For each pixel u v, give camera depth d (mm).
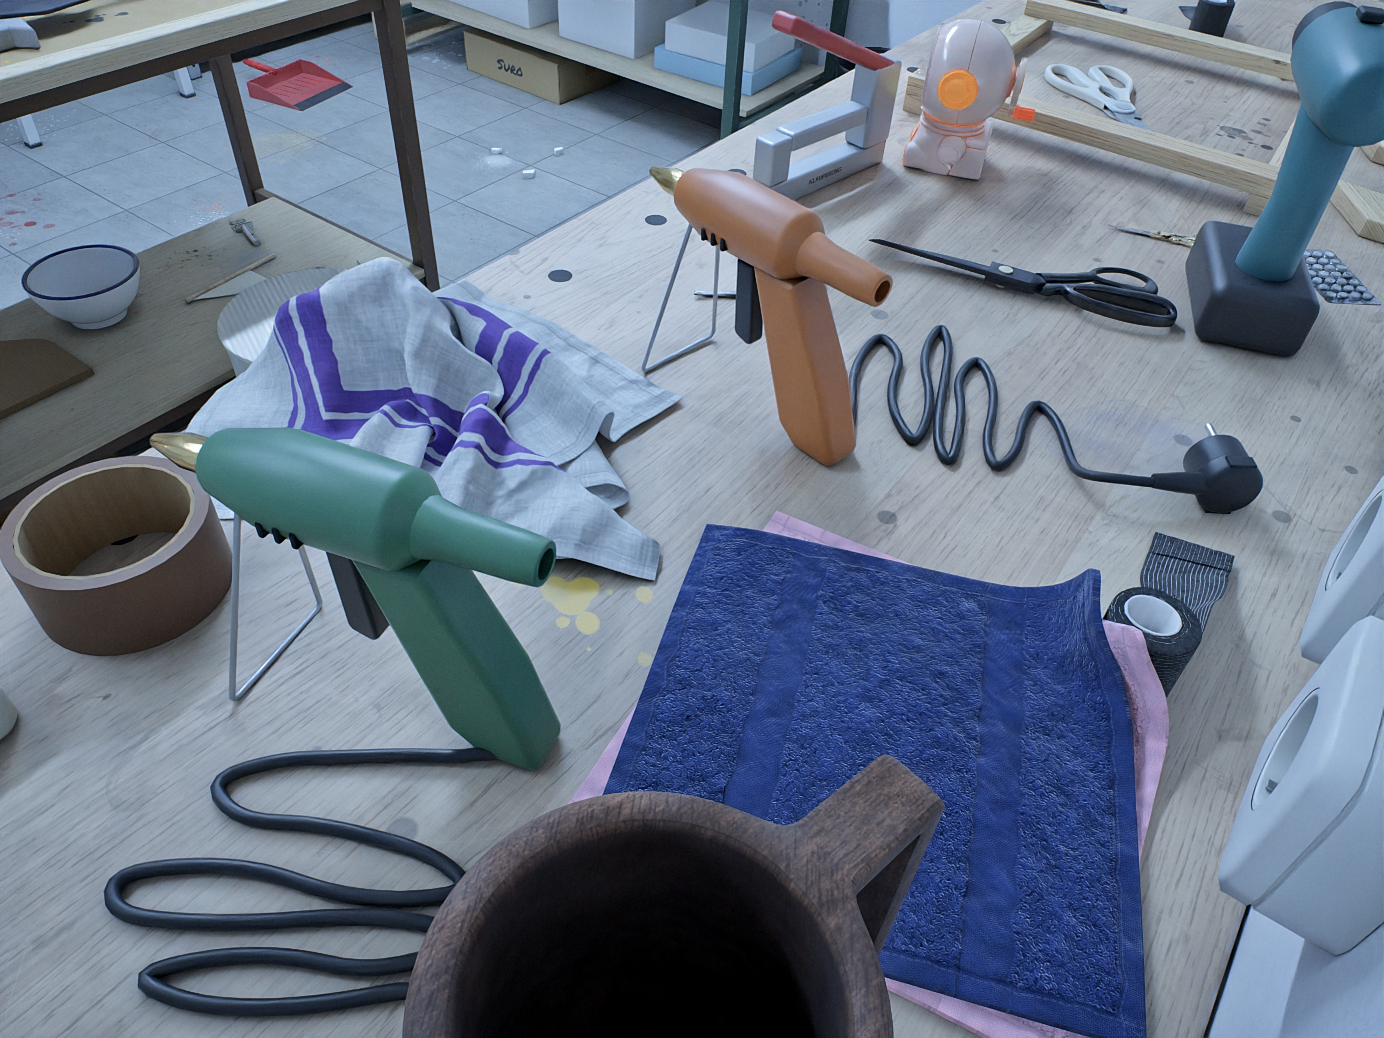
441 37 3653
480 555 372
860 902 307
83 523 523
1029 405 668
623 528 552
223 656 491
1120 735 467
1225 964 407
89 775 440
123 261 1919
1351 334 769
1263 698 507
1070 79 1131
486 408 578
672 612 517
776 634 508
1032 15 1243
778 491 601
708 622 512
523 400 625
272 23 1549
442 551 377
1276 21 1352
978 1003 385
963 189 915
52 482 504
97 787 436
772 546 554
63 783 437
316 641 501
